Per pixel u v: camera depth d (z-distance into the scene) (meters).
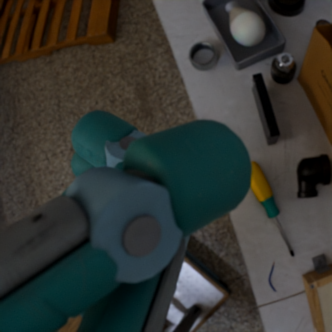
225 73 0.511
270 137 0.413
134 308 0.053
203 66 0.500
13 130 1.773
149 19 1.590
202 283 1.181
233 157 0.053
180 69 0.535
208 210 0.051
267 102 0.417
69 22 1.616
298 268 0.440
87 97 1.636
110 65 1.620
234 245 1.329
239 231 0.474
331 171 0.443
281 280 0.445
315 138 0.456
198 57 0.528
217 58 0.518
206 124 0.056
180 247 0.066
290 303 0.435
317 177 0.412
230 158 0.052
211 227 1.368
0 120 1.822
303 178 0.422
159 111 1.505
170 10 0.556
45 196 1.641
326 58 0.329
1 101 1.843
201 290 1.178
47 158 1.666
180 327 0.994
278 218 0.459
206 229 1.374
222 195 0.052
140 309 0.053
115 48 1.626
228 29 0.515
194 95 0.522
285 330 0.430
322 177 0.409
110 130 0.089
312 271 0.430
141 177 0.051
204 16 0.534
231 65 0.509
